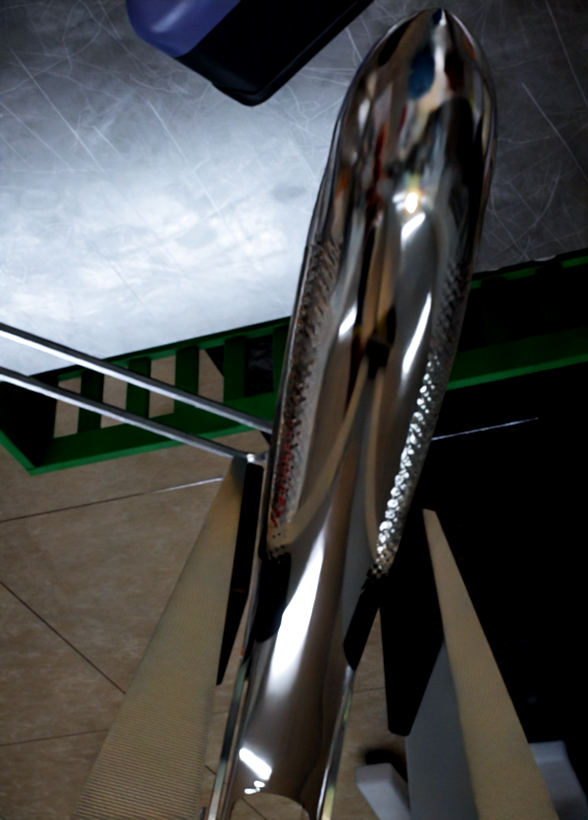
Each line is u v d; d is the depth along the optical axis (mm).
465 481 2434
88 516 2517
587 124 567
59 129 567
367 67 128
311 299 126
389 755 3441
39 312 660
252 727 145
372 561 133
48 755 3427
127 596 2765
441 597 142
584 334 1225
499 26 527
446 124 125
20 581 2710
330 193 126
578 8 520
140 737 103
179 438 574
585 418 2283
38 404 1382
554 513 2524
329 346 125
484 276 1292
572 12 522
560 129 569
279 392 168
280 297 653
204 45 434
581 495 2475
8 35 528
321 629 136
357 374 125
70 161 581
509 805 108
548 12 521
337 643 137
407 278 123
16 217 608
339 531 130
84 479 2417
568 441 2337
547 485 2447
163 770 100
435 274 124
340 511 129
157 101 555
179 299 654
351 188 124
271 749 145
